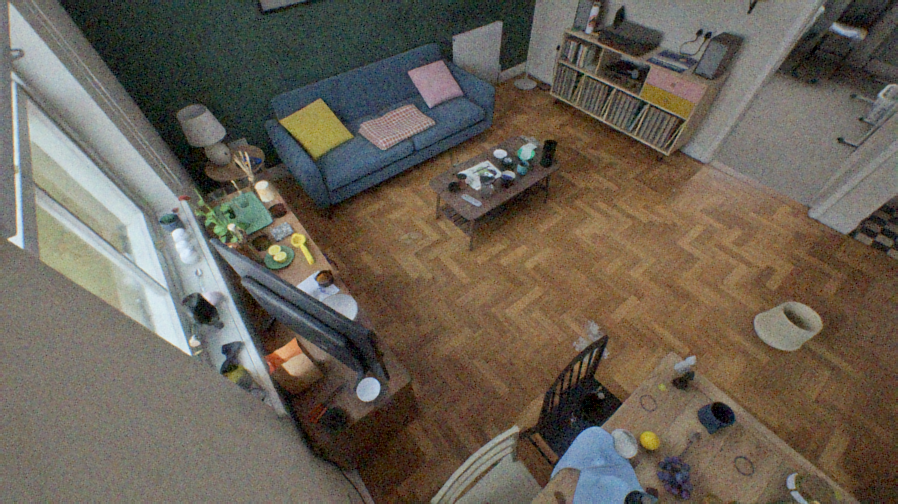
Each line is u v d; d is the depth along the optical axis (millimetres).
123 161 1573
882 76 4470
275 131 2878
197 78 2557
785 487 1236
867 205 2718
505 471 1530
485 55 3970
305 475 1094
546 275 2697
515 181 2729
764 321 2319
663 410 1396
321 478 1242
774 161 3482
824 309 2487
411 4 3186
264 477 807
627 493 1140
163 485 487
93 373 488
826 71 4570
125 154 1562
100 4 2057
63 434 388
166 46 2347
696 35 3005
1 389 353
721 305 2518
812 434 2008
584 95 3760
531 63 4538
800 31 2541
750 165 3451
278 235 1897
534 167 2829
